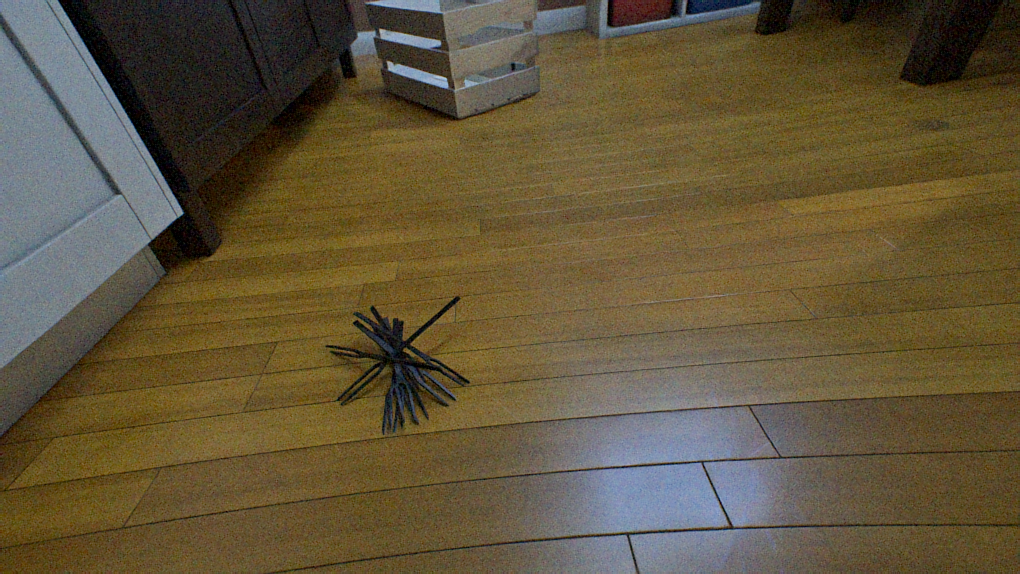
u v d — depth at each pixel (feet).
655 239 2.766
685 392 1.869
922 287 2.230
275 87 4.016
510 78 5.096
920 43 4.125
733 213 2.904
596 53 6.639
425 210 3.377
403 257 2.891
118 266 2.304
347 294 2.633
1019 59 4.294
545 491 1.599
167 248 3.256
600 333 2.177
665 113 4.441
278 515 1.644
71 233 2.107
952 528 1.443
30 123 2.045
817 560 1.391
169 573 1.548
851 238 2.576
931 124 3.549
